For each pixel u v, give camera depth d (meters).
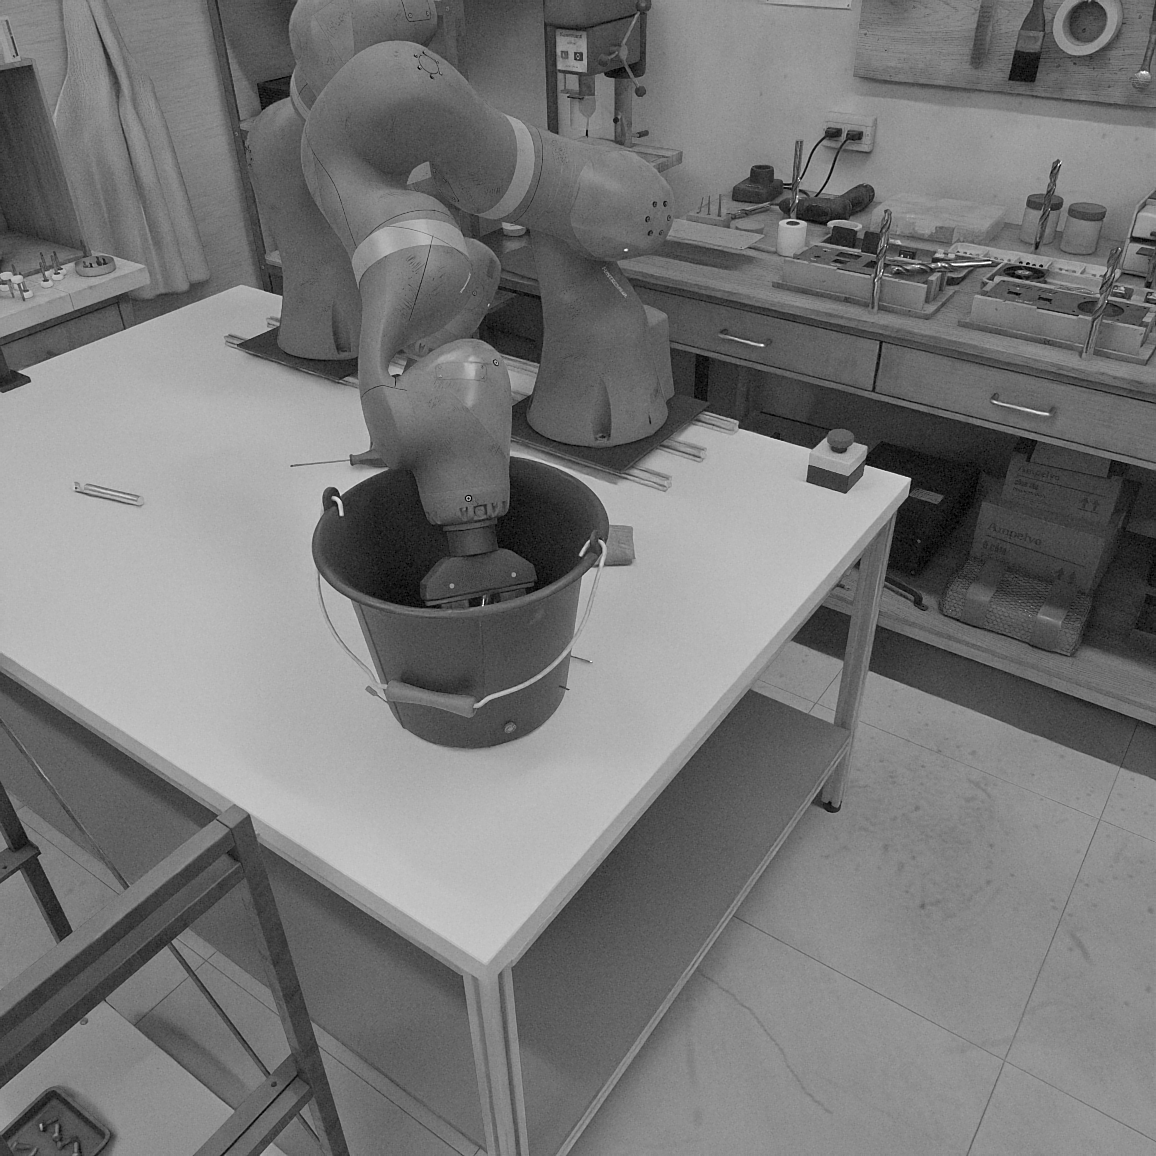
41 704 2.068
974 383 1.934
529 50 2.889
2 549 1.571
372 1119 1.626
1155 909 1.905
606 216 1.499
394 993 1.544
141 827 1.809
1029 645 2.198
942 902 1.926
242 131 3.115
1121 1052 1.689
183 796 1.865
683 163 2.789
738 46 2.553
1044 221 2.170
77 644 1.385
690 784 1.863
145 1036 1.624
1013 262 2.145
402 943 1.612
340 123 1.245
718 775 1.879
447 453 1.156
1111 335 1.782
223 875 0.946
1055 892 1.939
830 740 1.944
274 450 1.801
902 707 2.345
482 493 1.175
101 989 0.866
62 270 2.374
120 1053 1.603
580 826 1.119
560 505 1.246
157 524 1.618
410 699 1.140
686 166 2.788
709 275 2.156
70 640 1.392
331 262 1.960
